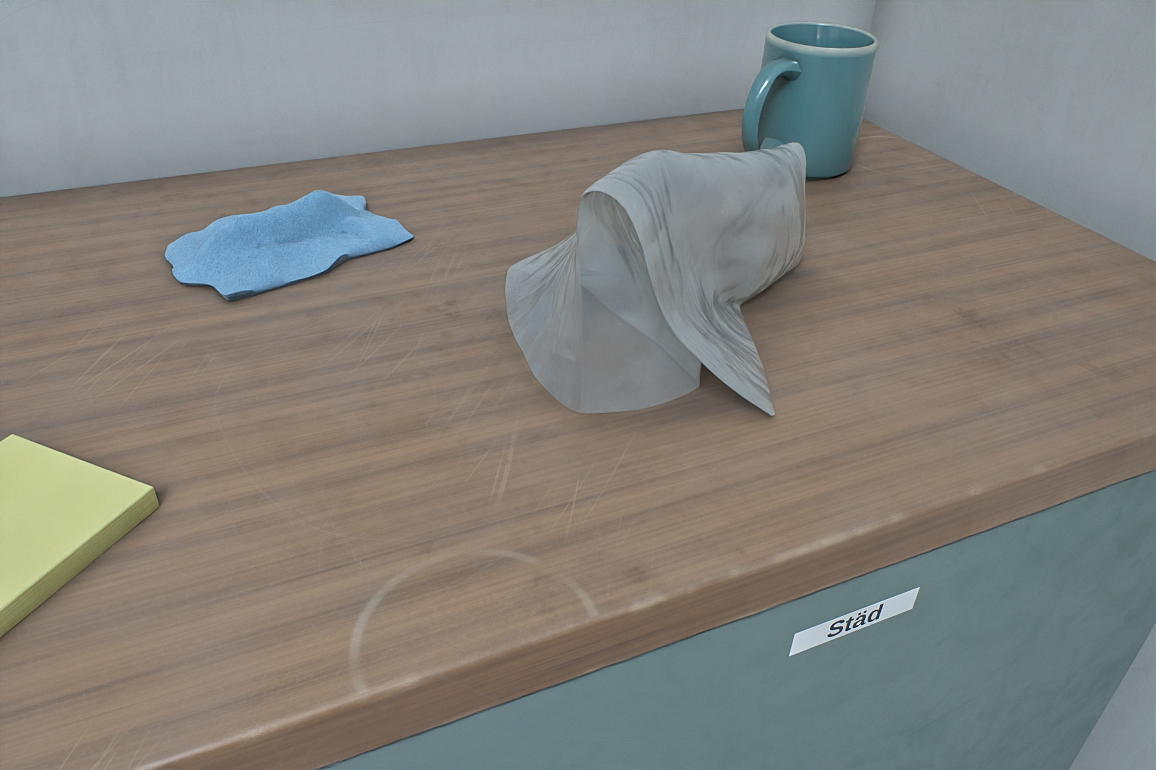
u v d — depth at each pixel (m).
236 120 0.628
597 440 0.401
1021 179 0.700
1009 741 0.627
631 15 0.709
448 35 0.658
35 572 0.313
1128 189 0.623
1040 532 0.473
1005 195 0.652
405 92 0.667
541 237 0.567
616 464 0.388
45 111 0.577
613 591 0.329
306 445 0.391
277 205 0.592
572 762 0.400
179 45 0.589
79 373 0.429
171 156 0.623
